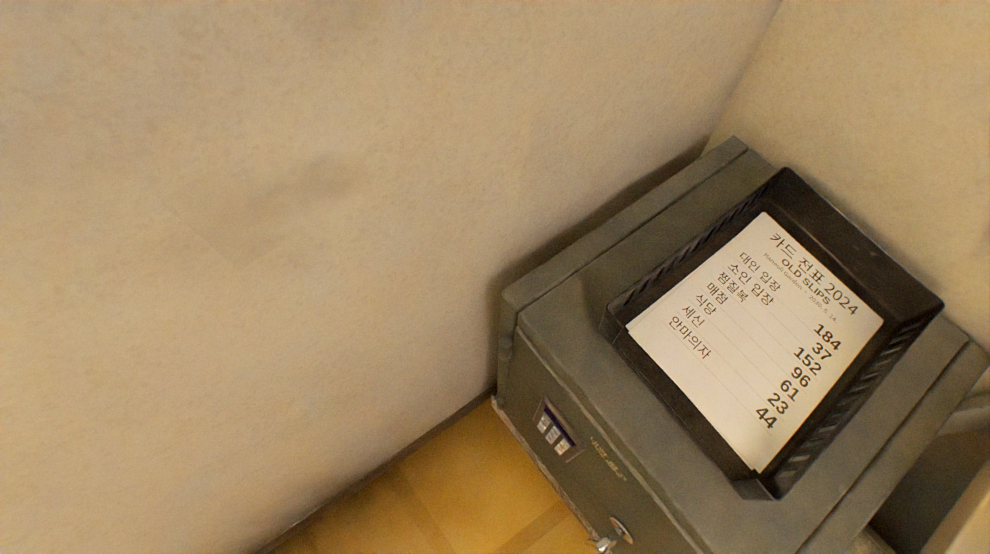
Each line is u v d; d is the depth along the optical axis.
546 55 0.369
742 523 0.458
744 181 0.666
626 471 0.534
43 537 0.421
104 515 0.462
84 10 0.168
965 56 0.439
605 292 0.581
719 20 0.495
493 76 0.351
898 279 0.538
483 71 0.340
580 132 0.497
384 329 0.559
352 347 0.541
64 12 0.165
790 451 0.486
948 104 0.470
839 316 0.560
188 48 0.202
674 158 0.748
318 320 0.453
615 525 0.722
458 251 0.529
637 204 0.643
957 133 0.476
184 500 0.560
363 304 0.485
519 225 0.576
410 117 0.330
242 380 0.444
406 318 0.574
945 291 0.573
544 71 0.383
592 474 0.685
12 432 0.301
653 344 0.544
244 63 0.225
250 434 0.541
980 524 0.421
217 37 0.207
